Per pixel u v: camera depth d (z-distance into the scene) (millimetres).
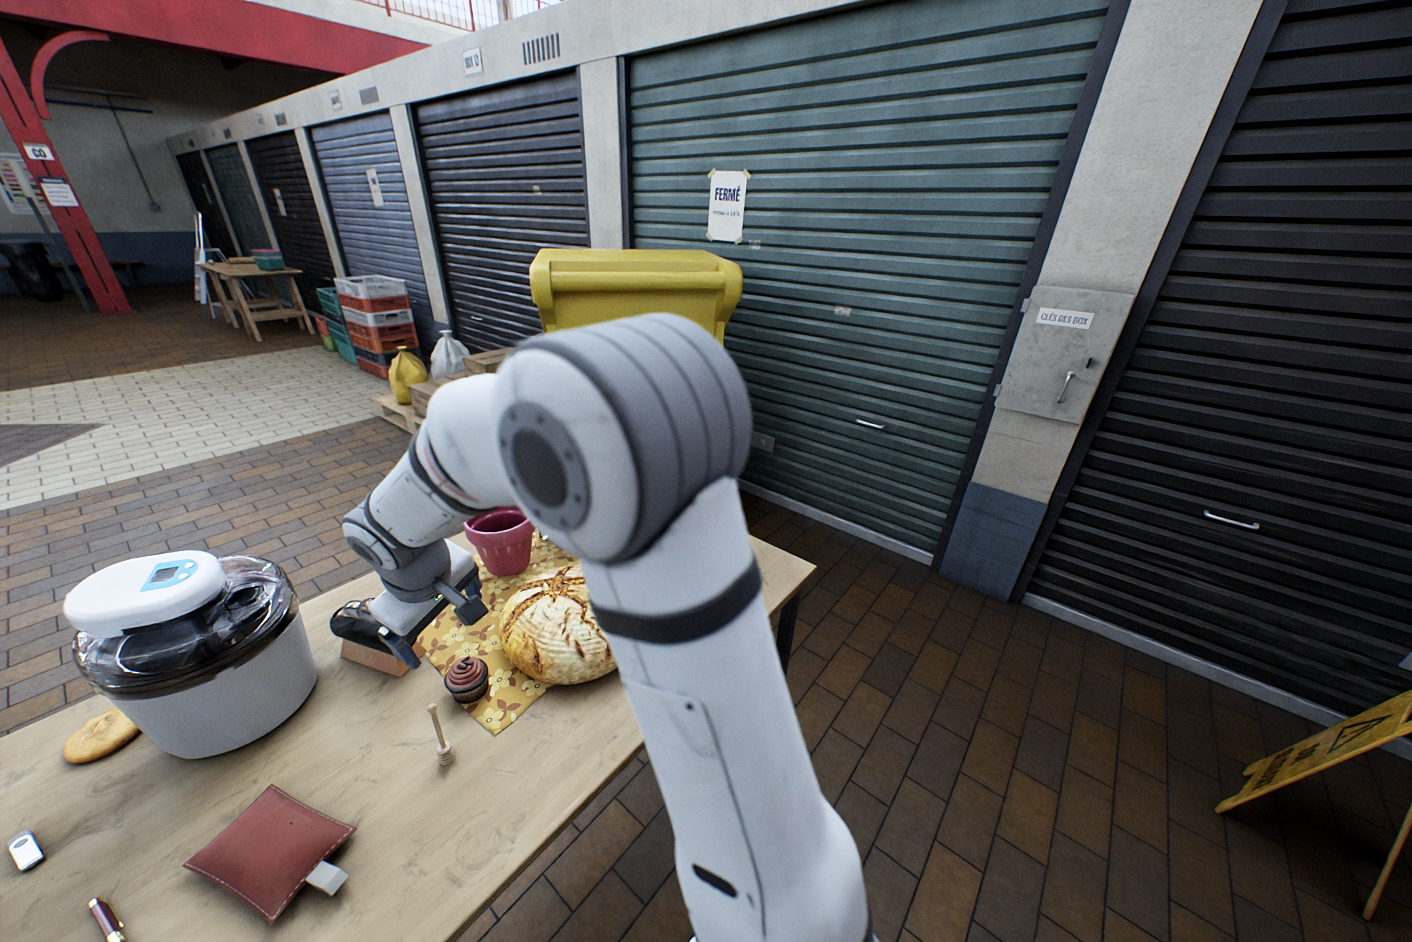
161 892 558
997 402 1866
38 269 6525
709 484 218
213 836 609
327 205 5503
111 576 641
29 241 6405
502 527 1096
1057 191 1636
